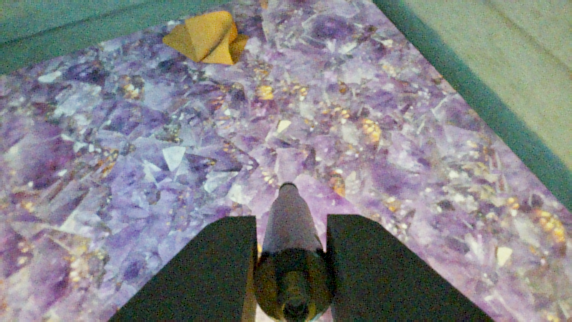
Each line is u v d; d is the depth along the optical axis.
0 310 0.359
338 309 0.082
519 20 0.422
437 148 0.433
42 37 0.732
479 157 0.424
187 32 0.541
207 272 0.077
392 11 0.668
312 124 0.462
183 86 0.509
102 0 0.709
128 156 0.450
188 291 0.071
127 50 0.555
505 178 0.408
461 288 0.348
